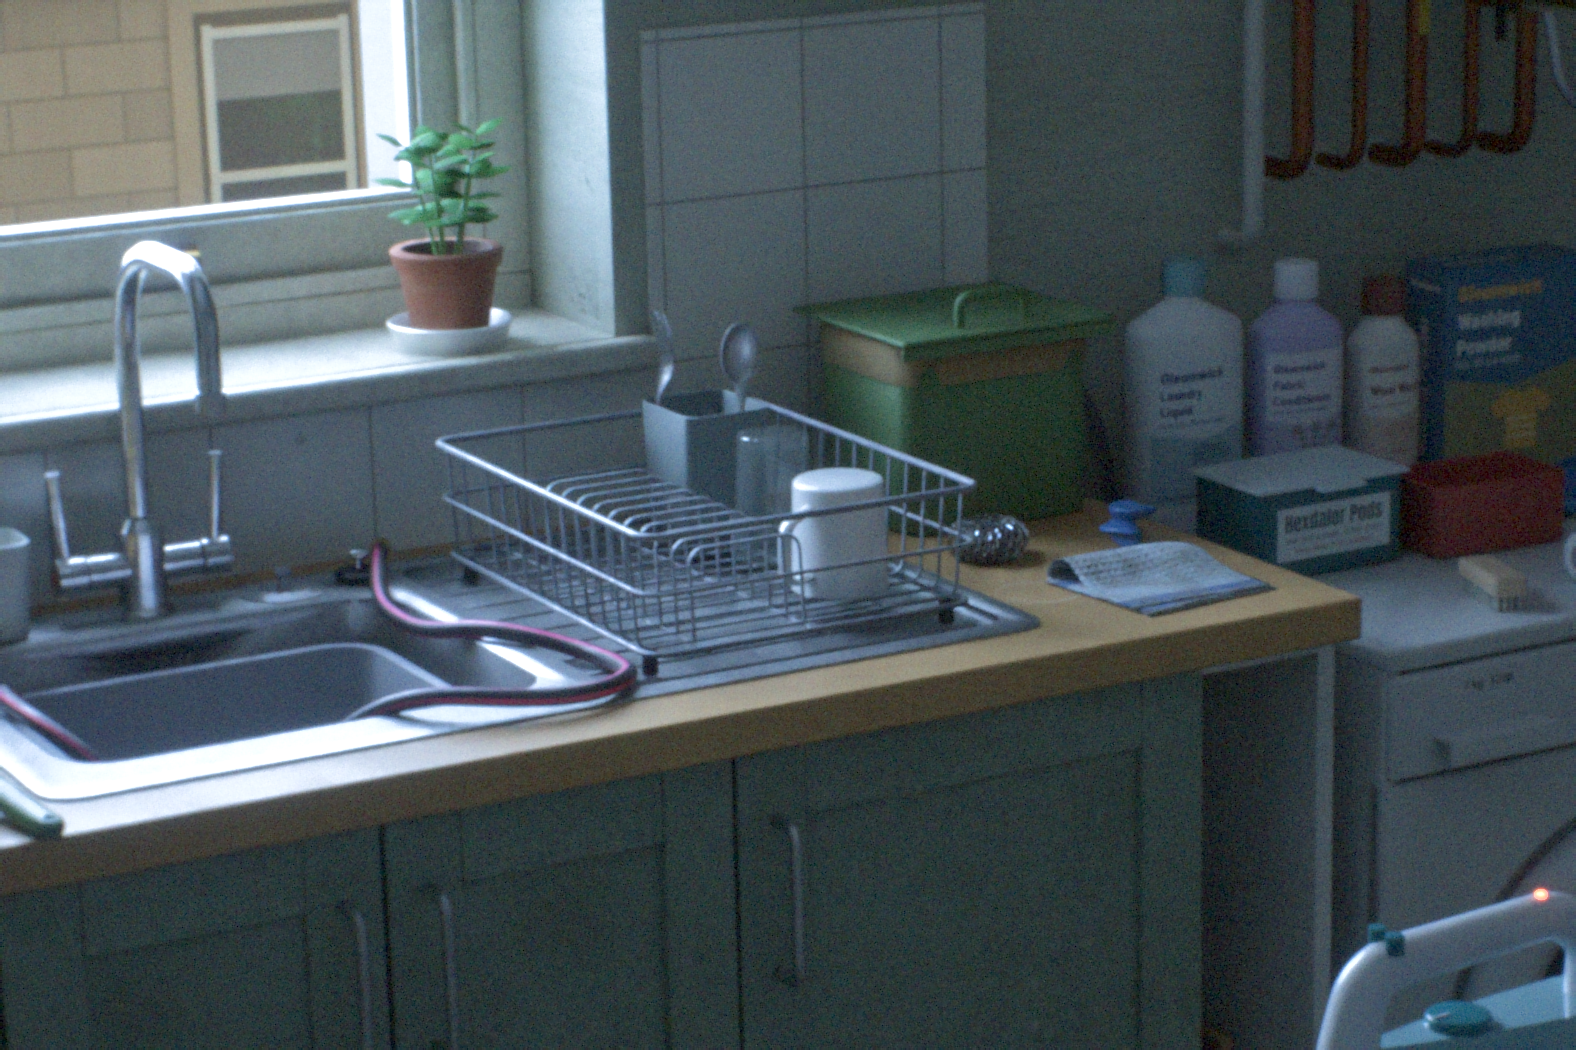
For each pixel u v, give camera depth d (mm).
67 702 3267
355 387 3501
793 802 3155
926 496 3261
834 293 3757
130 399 3319
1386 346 3937
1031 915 3311
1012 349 3592
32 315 3545
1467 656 3479
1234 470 3698
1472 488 3718
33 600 3415
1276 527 3636
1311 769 3455
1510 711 3515
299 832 2914
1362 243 4075
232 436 3475
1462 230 4138
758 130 3676
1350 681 3485
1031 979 3325
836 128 3718
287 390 3470
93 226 3587
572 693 3076
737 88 3655
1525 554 3741
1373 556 3705
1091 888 3336
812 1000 3216
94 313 3574
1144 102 3898
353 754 2994
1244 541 3651
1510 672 3504
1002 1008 3317
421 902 3003
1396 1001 3528
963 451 3593
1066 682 3240
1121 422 3970
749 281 3706
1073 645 3250
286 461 3507
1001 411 3605
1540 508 3759
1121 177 3904
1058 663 3231
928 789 3219
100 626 3340
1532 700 3526
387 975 3013
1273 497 3627
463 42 3700
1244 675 3524
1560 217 4202
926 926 3258
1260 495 3615
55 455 3396
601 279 3662
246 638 3376
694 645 3215
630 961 3119
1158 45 3892
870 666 3200
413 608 3386
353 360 3568
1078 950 3344
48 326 3556
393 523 3574
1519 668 3509
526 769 2999
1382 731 3457
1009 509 3633
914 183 3775
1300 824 3483
